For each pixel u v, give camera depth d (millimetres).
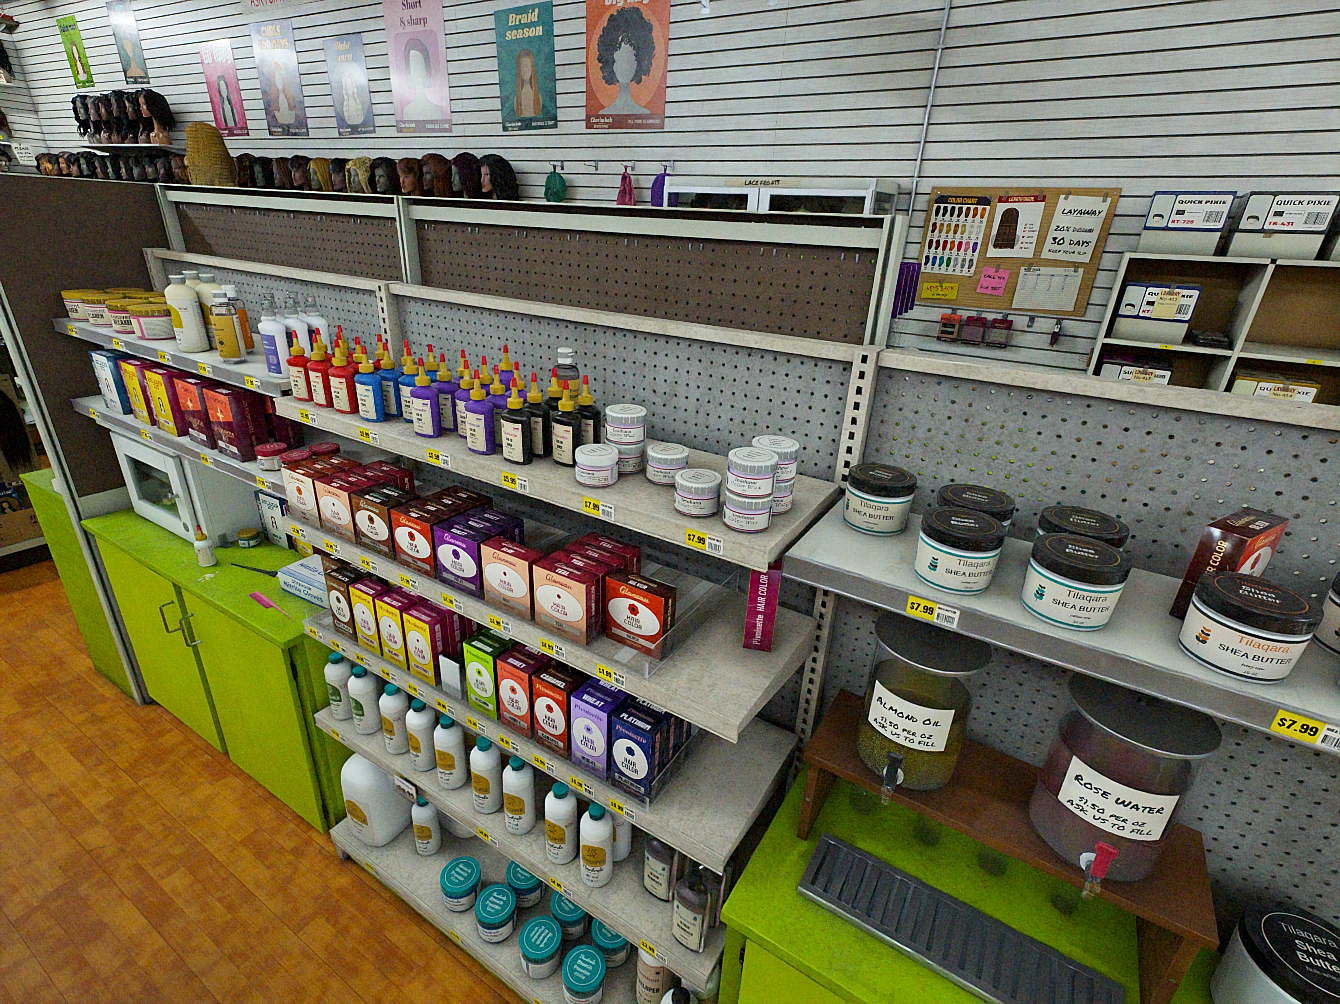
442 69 4680
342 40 5098
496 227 1519
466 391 1237
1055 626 793
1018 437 999
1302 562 870
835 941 1036
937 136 3223
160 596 2082
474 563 1237
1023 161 3076
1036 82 2963
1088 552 789
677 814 1178
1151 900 902
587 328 1368
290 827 2095
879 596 879
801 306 1197
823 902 1078
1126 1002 979
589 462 1056
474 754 1458
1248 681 709
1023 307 3234
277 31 5446
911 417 1074
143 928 1801
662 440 1362
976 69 3062
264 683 1855
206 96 6237
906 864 1165
